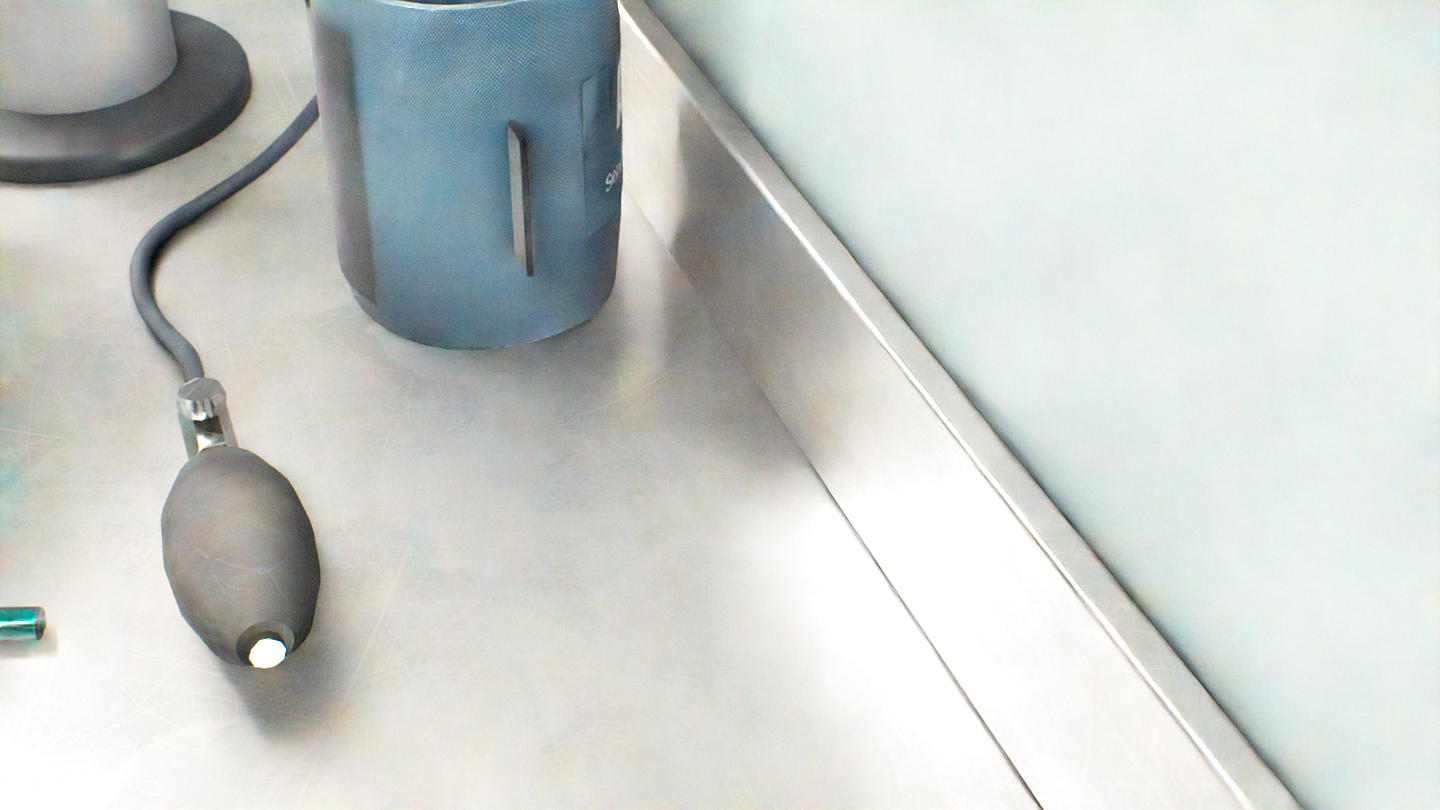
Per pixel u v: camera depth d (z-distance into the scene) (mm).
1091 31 406
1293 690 385
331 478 589
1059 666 456
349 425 612
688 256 679
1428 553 334
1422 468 331
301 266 690
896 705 514
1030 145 443
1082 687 447
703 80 649
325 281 682
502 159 601
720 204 631
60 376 630
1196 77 372
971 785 491
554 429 612
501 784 488
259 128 775
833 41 544
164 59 772
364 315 664
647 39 675
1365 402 342
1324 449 357
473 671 521
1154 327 407
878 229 541
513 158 595
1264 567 386
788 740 503
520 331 647
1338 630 365
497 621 538
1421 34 308
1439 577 333
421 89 583
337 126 611
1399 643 348
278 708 508
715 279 654
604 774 491
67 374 631
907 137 509
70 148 734
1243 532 391
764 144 617
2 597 541
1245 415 381
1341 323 344
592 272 653
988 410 496
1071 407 451
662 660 526
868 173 540
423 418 616
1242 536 391
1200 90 372
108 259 691
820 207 581
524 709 510
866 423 545
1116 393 429
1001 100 453
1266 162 356
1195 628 417
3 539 562
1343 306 343
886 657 529
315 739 499
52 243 699
